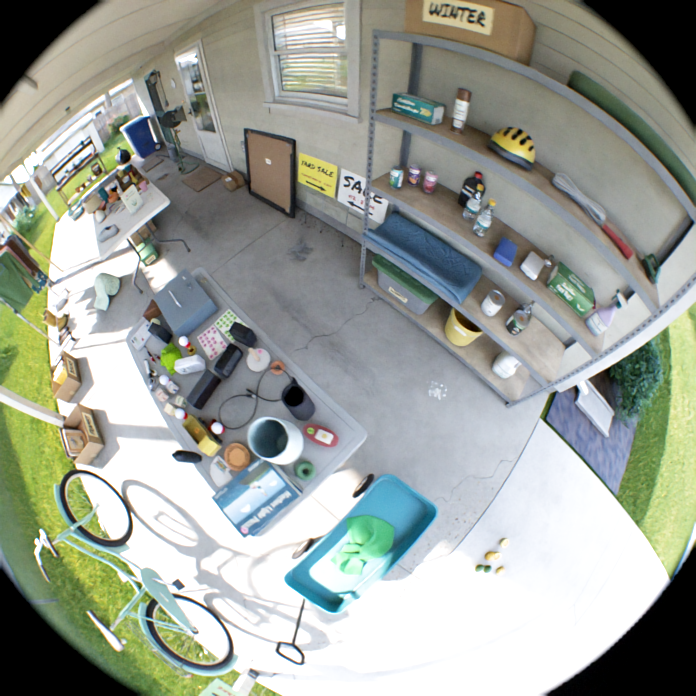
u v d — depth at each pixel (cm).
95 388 173.1
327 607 89.0
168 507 135.8
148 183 188.9
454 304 146.0
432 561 122.4
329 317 201.2
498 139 67.8
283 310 204.5
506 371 157.9
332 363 185.3
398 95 81.1
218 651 75.5
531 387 172.5
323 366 184.4
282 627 97.7
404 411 169.7
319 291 211.7
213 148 283.6
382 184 128.0
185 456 76.7
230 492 76.3
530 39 28.5
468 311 141.9
